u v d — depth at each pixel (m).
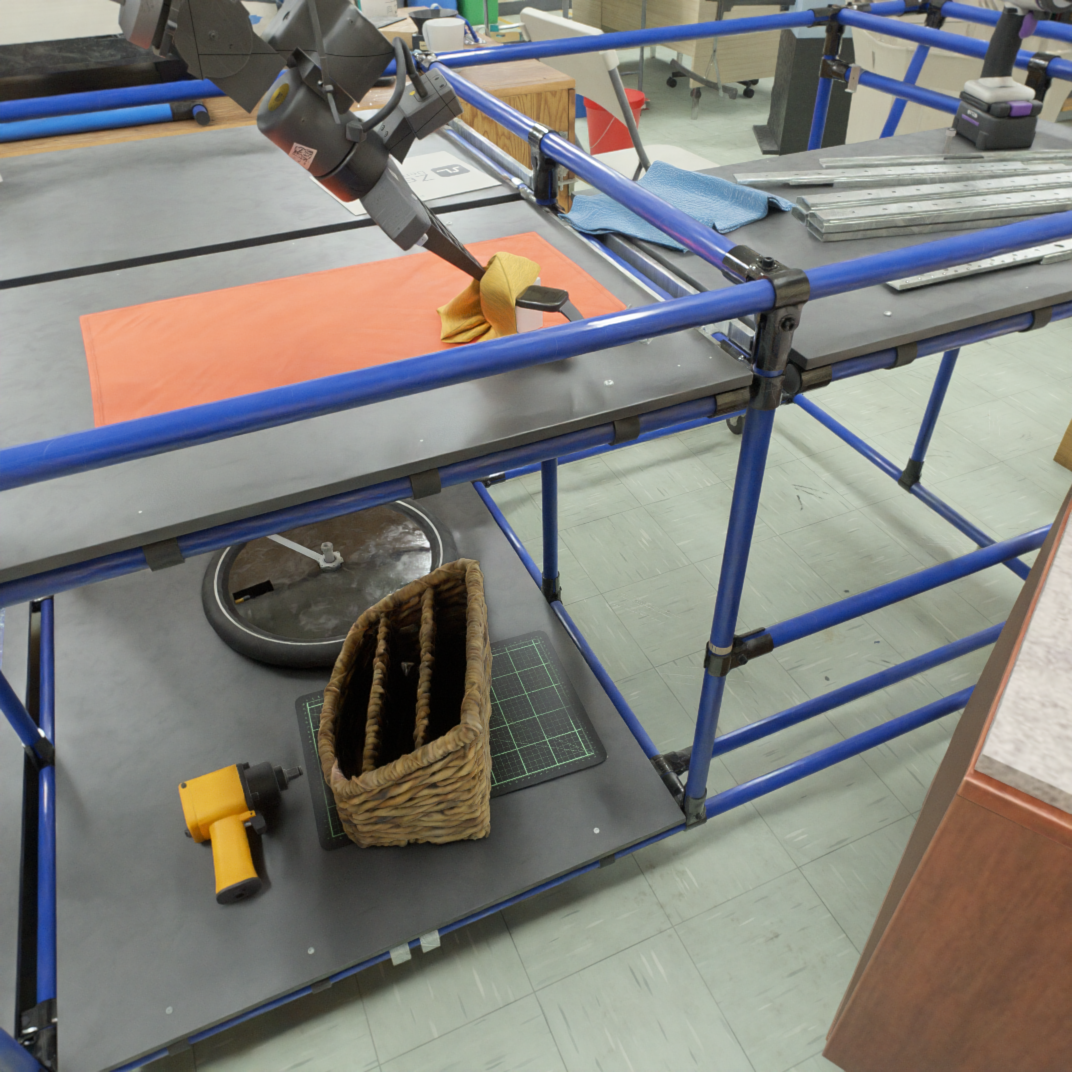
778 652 1.710
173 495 0.656
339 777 1.171
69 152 1.344
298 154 0.639
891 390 2.461
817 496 2.092
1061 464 2.166
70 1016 1.070
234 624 1.526
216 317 0.886
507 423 0.723
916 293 0.898
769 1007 1.205
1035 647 0.766
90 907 1.177
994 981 0.804
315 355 0.820
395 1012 1.210
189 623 1.589
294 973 1.104
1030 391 2.442
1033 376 2.505
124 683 1.482
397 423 0.727
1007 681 0.756
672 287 0.959
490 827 1.258
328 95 0.608
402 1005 1.217
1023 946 0.756
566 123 2.067
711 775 1.496
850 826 1.416
